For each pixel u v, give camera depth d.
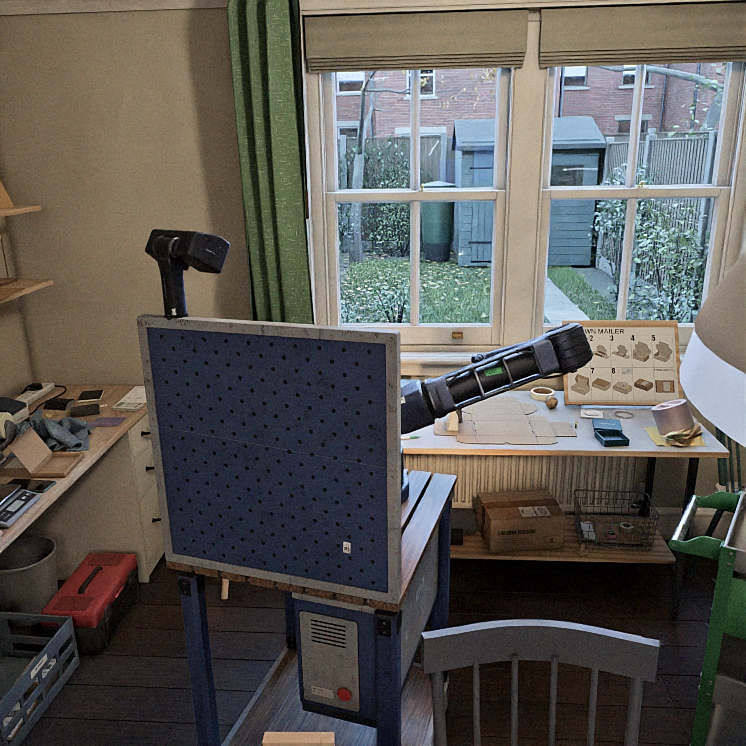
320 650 1.571
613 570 2.961
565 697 2.284
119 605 2.673
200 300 3.011
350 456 1.364
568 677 2.369
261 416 1.402
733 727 2.061
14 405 2.625
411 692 2.102
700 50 2.603
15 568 2.791
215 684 2.368
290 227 2.704
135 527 2.858
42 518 2.877
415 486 1.928
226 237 2.920
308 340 1.318
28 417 2.689
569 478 3.045
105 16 2.692
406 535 1.684
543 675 2.381
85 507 2.847
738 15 2.552
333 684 1.589
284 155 2.635
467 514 2.981
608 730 2.151
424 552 1.637
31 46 2.745
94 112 2.804
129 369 3.133
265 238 2.704
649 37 2.594
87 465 2.339
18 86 2.795
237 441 1.439
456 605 2.753
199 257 1.363
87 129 2.826
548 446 2.361
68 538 2.898
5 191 2.649
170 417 1.476
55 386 3.101
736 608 1.743
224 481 1.481
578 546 2.754
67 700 2.311
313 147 2.856
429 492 1.893
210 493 1.503
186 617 1.652
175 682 2.381
